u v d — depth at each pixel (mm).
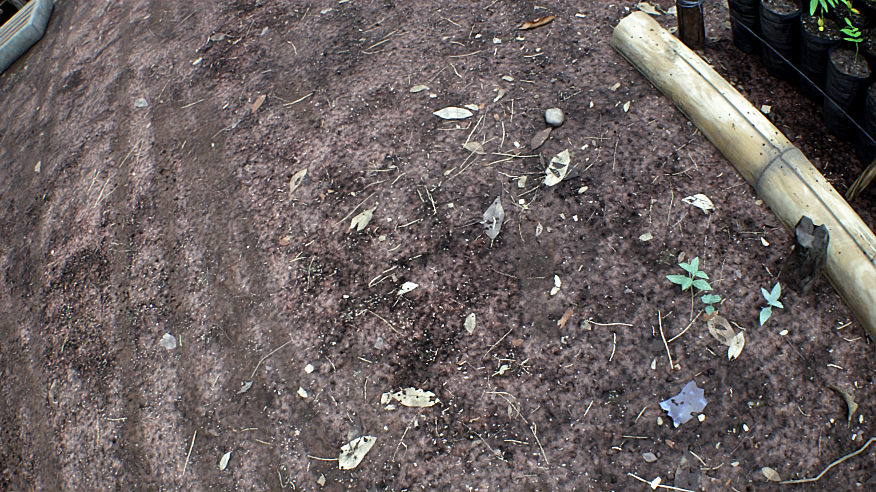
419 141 1153
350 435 875
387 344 941
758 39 989
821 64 838
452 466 806
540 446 788
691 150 967
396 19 1402
